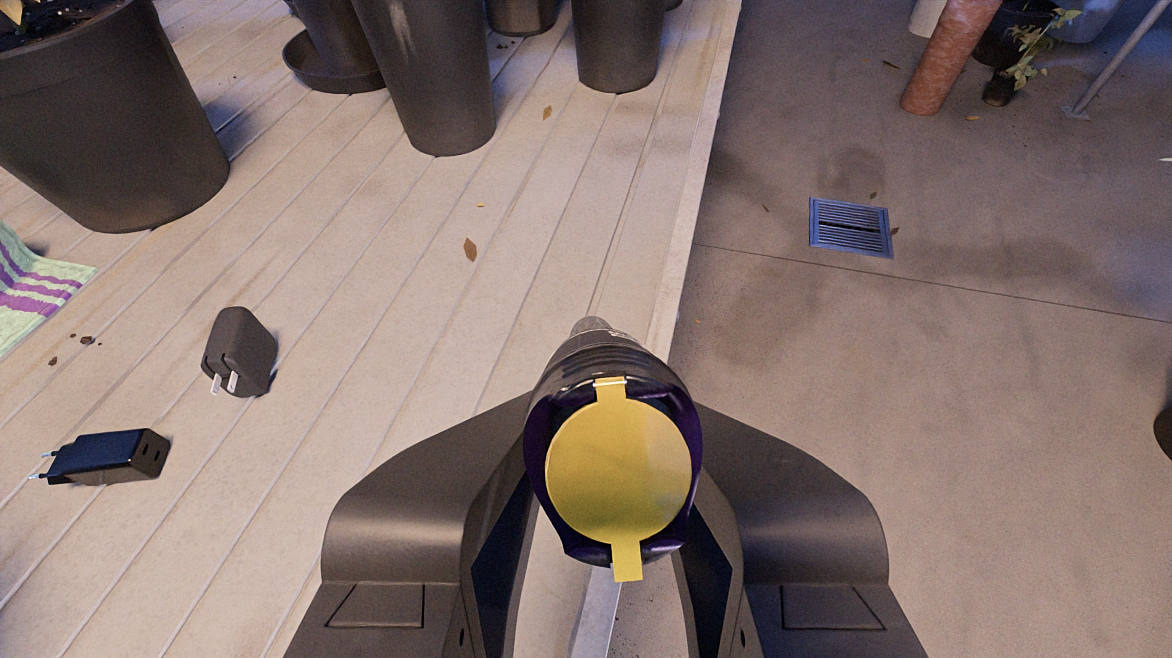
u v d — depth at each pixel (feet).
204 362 1.294
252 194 1.999
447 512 0.231
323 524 1.221
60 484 1.297
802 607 0.212
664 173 2.018
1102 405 4.071
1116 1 7.263
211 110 2.391
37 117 1.475
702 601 0.315
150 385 1.471
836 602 0.213
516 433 0.327
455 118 1.987
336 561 0.225
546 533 1.196
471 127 2.054
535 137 2.192
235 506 1.252
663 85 2.433
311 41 2.692
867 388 4.215
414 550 0.224
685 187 1.730
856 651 0.196
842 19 8.430
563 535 0.204
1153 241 5.164
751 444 0.298
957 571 3.366
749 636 0.214
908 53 7.672
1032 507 3.604
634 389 0.187
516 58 2.633
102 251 1.820
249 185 2.034
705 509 0.273
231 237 1.849
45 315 1.631
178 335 1.581
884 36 8.026
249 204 1.962
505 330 1.562
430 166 2.102
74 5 1.716
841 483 0.245
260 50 2.758
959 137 6.333
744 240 5.311
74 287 1.697
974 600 3.262
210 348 1.317
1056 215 5.431
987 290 4.823
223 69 2.635
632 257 1.740
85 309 1.655
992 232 5.297
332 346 1.541
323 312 1.638
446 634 0.205
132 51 1.567
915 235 5.297
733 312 4.734
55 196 1.710
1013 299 4.750
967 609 3.232
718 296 4.856
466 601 0.234
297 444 1.353
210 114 2.369
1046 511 3.585
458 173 2.050
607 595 0.982
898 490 3.699
